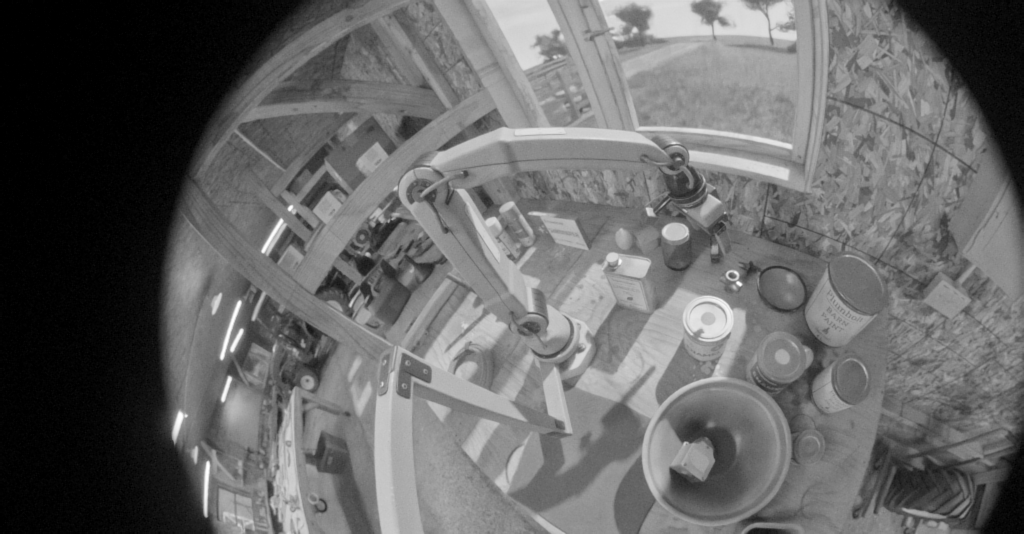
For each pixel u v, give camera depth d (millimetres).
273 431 2417
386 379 186
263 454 1810
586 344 677
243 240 213
